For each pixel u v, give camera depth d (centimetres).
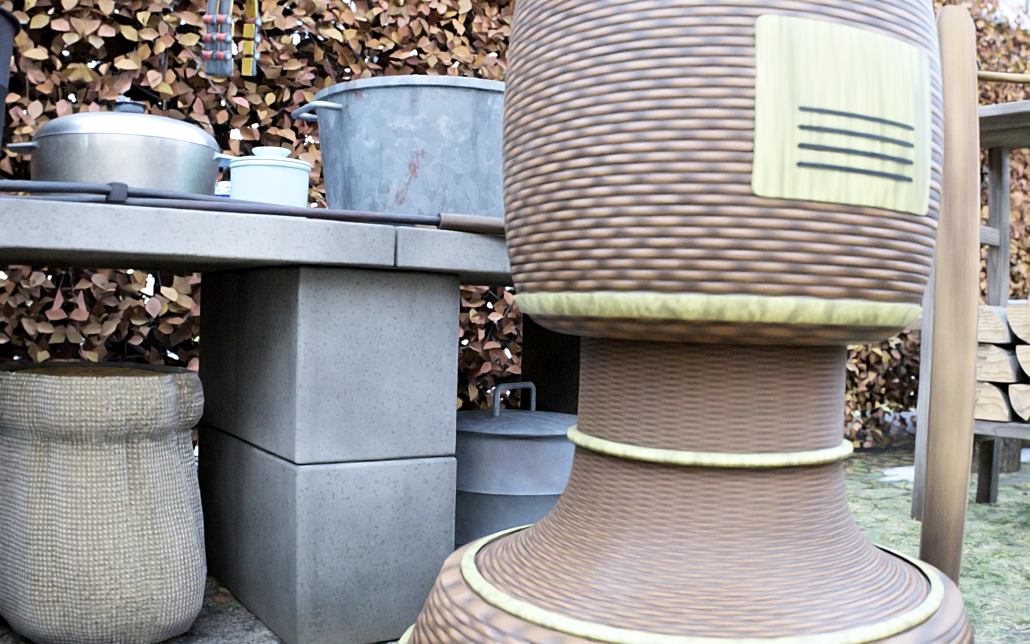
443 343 114.8
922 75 65.8
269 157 110.1
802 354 70.7
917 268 68.1
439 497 114.6
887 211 64.4
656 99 63.1
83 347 151.2
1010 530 175.4
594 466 76.7
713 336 66.3
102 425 95.8
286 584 106.9
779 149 61.3
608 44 65.2
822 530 70.8
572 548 74.0
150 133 107.1
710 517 69.0
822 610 64.9
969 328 123.9
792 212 62.0
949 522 124.3
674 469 70.4
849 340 68.6
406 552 112.1
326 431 106.2
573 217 68.3
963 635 67.6
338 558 106.9
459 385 197.4
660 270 64.3
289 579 106.0
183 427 108.3
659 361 71.3
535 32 72.6
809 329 65.5
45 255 96.3
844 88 61.9
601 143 65.7
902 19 64.9
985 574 143.5
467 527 129.8
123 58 154.5
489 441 128.4
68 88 159.1
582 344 81.3
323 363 105.7
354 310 107.8
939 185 69.9
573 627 64.1
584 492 77.3
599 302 67.8
